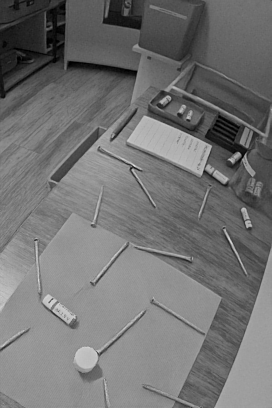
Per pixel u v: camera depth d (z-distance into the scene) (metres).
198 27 0.732
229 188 0.475
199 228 0.447
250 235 0.449
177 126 0.516
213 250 0.437
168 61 0.834
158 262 0.424
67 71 1.827
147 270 0.421
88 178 0.468
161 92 0.533
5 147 1.573
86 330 0.397
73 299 0.407
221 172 0.485
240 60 0.763
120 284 0.414
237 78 0.840
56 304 0.390
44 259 0.422
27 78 1.792
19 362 0.385
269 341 0.321
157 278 0.418
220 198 0.467
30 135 1.603
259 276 0.428
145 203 0.457
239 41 0.695
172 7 0.627
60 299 0.407
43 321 0.399
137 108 0.528
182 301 0.410
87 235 0.434
